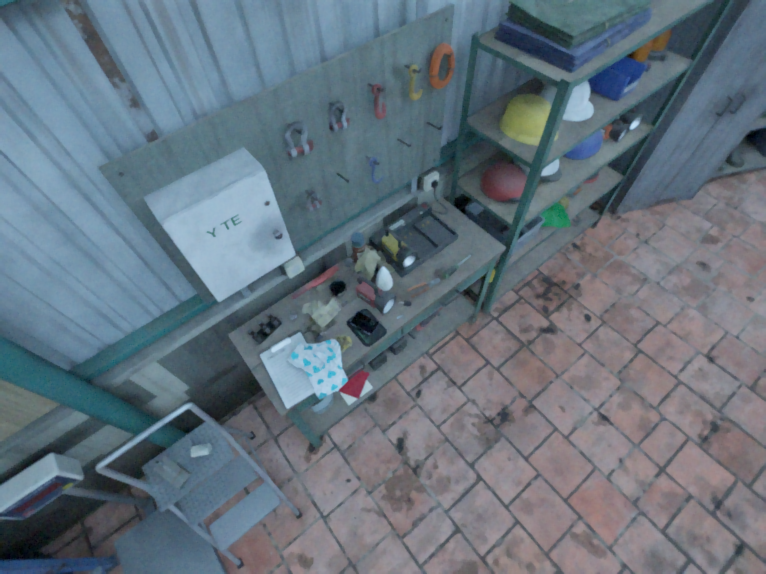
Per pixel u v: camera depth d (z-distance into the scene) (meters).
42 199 1.212
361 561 2.137
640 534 2.131
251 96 1.295
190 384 2.124
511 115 1.861
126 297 1.608
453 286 2.030
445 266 2.097
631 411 2.469
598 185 2.791
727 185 3.411
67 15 0.965
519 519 2.199
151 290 1.660
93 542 2.256
